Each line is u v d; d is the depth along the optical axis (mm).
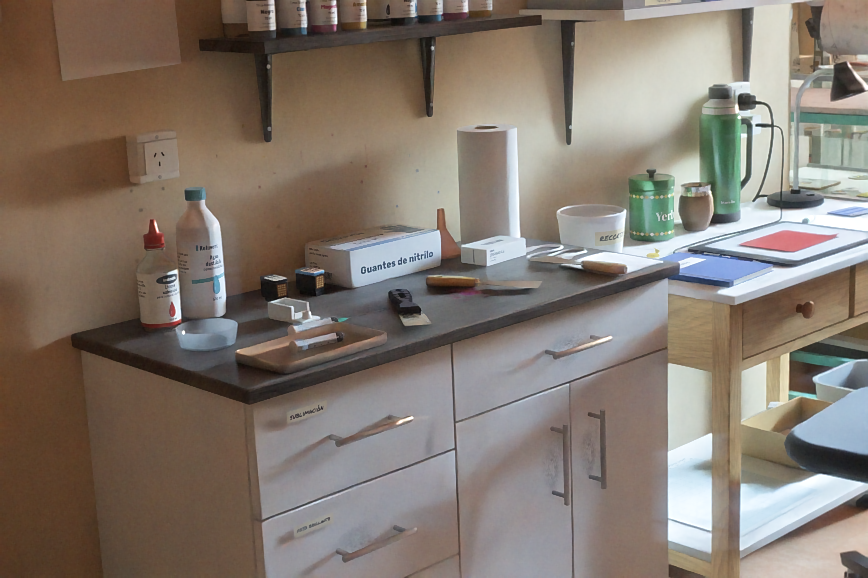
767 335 2712
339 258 2429
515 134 2651
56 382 2214
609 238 2831
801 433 2769
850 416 2832
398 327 2175
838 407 2903
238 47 2231
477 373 2226
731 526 2715
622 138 3078
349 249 2422
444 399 2183
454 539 2242
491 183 2637
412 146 2660
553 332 2337
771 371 3545
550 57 2886
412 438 2147
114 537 2267
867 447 2674
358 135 2566
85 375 2235
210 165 2355
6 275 2131
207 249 2238
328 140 2520
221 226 2387
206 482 2044
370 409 2080
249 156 2407
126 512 2224
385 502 2127
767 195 3424
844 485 3066
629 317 2470
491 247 2557
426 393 2154
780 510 2943
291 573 2019
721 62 3286
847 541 3417
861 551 3360
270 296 2341
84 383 2242
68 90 2159
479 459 2256
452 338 2155
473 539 2273
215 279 2255
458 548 2252
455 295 2353
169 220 2315
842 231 3027
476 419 2239
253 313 2291
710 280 2642
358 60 2542
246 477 1969
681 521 2909
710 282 2643
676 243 3003
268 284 2339
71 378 2231
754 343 2685
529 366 2308
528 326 2293
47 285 2180
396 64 2605
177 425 2071
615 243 2844
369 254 2440
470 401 2224
